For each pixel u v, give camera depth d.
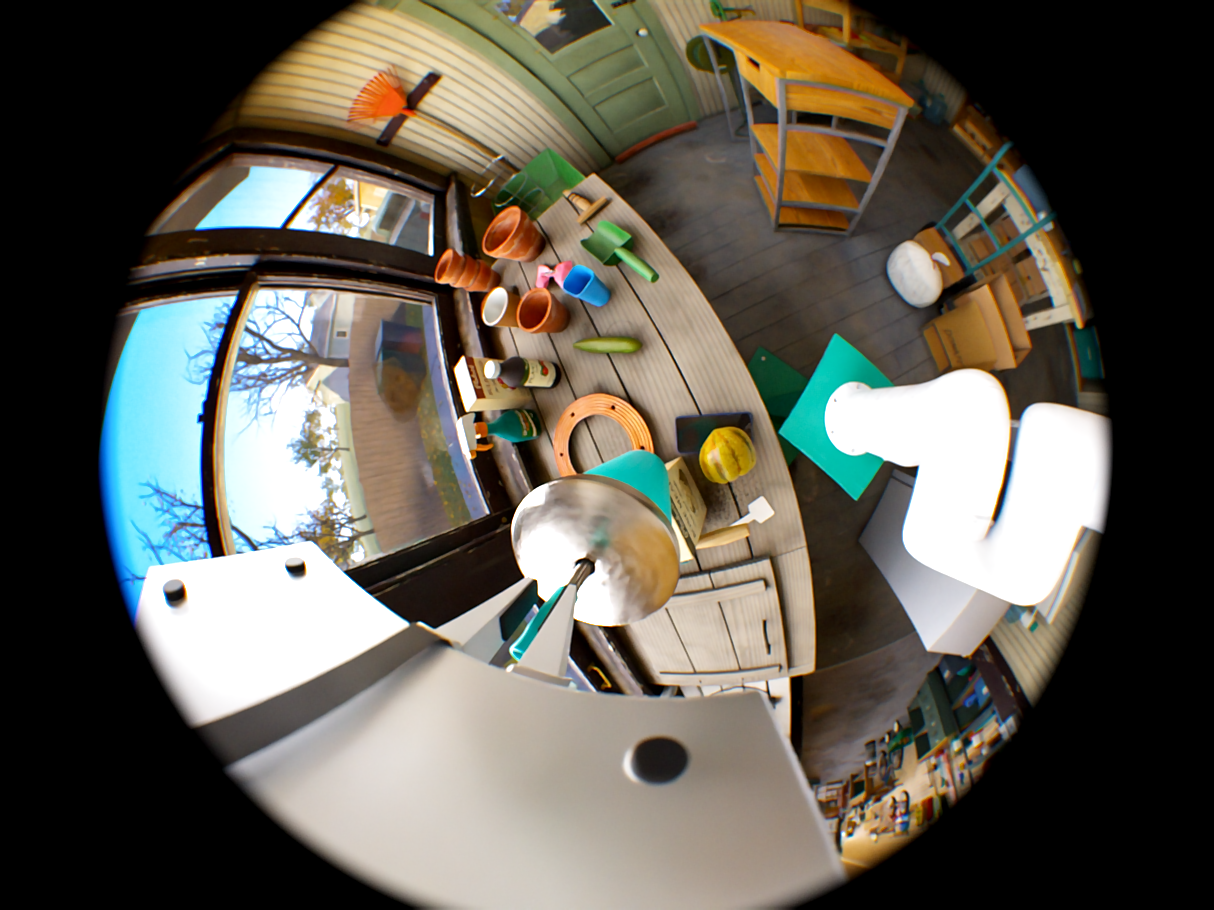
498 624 0.061
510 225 0.506
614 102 0.578
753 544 0.414
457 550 0.435
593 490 0.115
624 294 0.477
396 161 0.431
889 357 0.656
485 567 0.465
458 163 0.734
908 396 0.116
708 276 1.087
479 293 0.719
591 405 0.531
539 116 0.599
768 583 0.384
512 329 0.650
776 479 0.384
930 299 0.328
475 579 0.432
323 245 0.235
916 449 0.115
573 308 0.542
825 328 0.836
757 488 0.404
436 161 0.631
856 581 0.816
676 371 0.453
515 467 0.619
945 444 0.063
